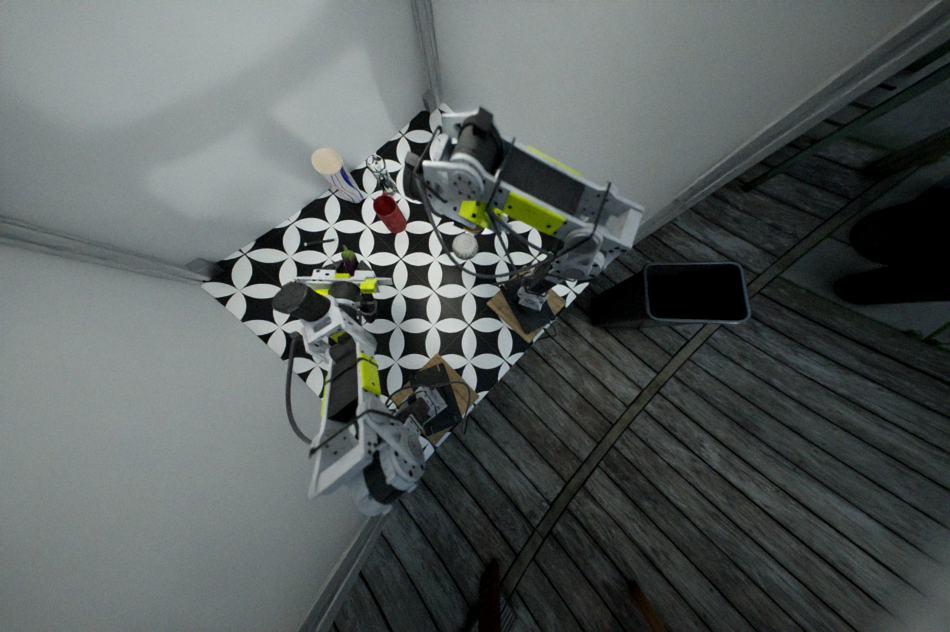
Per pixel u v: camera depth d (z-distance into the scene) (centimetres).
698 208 161.0
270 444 50.0
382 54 70.7
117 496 35.8
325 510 48.1
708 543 127.9
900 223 146.3
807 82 39.1
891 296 139.6
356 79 69.5
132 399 43.7
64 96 50.5
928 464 136.8
